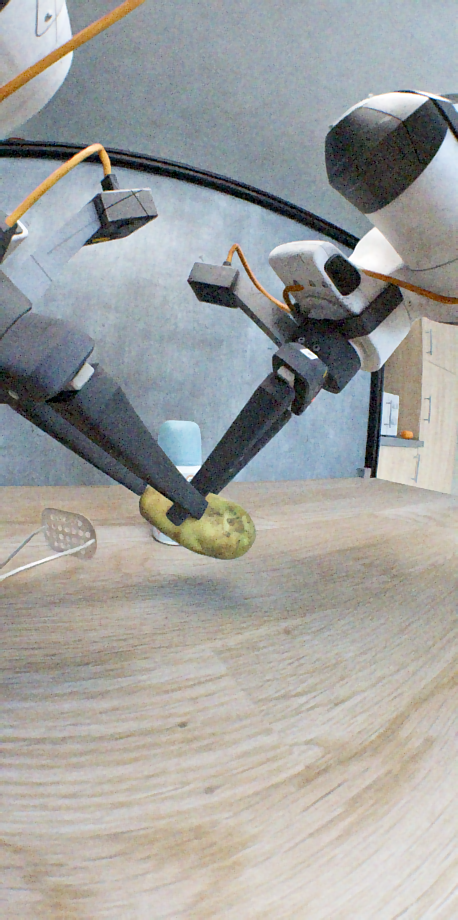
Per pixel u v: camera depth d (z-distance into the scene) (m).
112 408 0.122
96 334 0.709
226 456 0.223
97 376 0.113
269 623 0.265
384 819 0.077
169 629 0.246
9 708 0.125
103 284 0.694
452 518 0.625
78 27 0.317
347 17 0.317
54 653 0.189
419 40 0.323
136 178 0.666
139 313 0.750
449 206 0.121
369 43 0.422
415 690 0.168
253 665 0.208
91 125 0.940
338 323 0.217
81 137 1.014
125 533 0.461
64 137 0.980
